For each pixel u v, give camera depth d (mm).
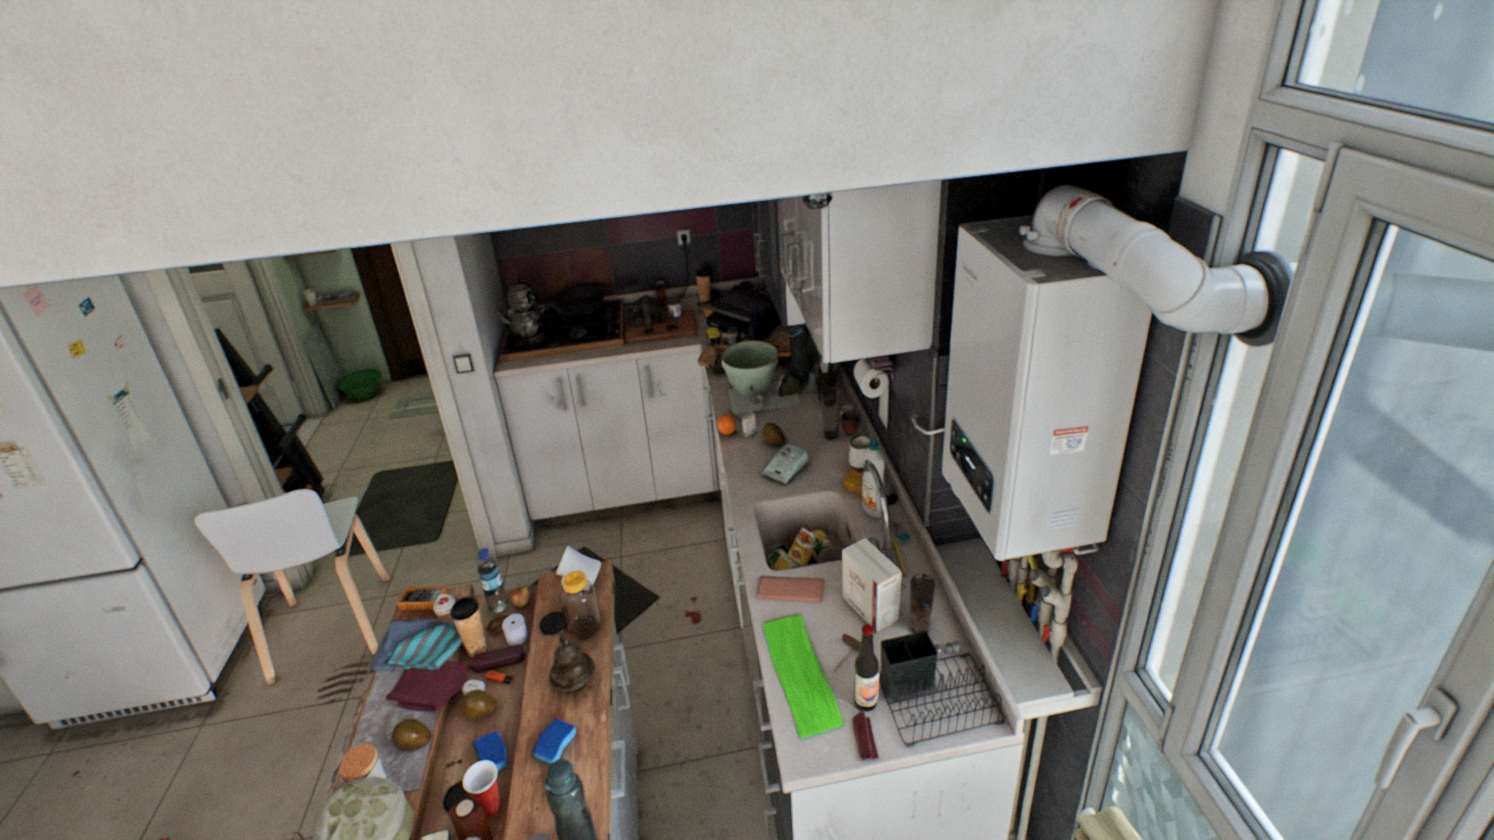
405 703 2093
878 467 2445
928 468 2309
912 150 1345
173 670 3102
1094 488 1769
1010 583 2319
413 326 5509
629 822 2412
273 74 1128
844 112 1295
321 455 4864
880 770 1807
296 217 1222
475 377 3493
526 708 2068
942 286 2044
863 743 1820
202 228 1206
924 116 1322
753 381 3177
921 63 1280
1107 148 1407
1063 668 2176
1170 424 1568
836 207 1940
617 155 1264
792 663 2054
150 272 3040
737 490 2716
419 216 1254
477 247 3583
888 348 2155
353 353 5520
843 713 1920
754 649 2585
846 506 2603
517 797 1853
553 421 3784
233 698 3283
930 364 2189
